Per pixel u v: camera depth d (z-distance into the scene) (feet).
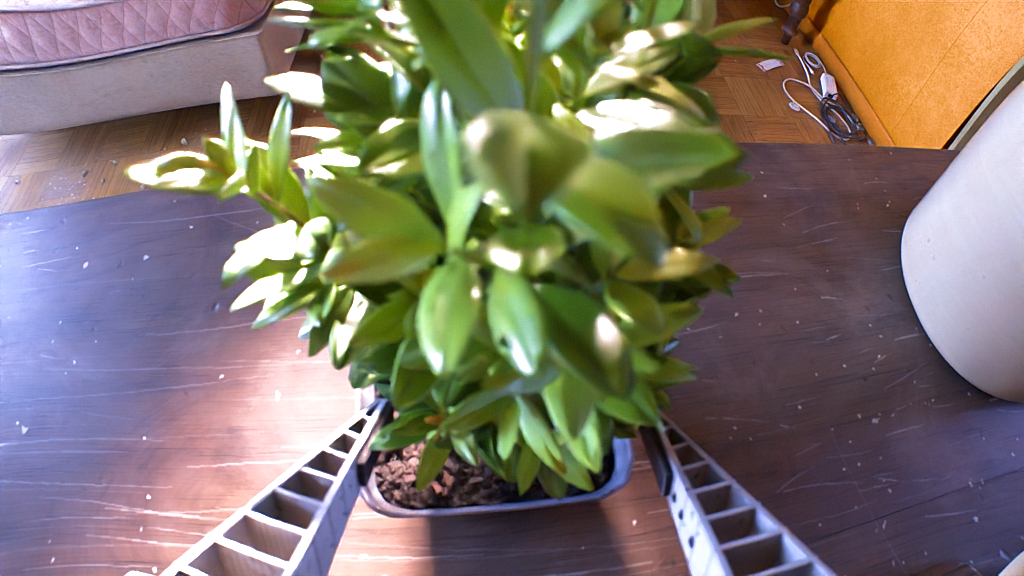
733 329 0.973
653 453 0.433
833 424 0.882
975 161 0.810
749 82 5.217
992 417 0.887
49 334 0.886
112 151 4.432
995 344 0.806
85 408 0.818
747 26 0.282
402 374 0.313
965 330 0.858
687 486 0.363
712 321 0.980
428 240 0.216
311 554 0.288
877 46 4.598
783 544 0.301
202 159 0.271
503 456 0.336
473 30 0.172
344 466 0.373
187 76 3.743
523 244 0.200
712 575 0.288
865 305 1.013
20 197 4.114
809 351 0.955
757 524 0.330
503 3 0.279
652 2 0.258
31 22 3.049
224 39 3.524
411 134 0.271
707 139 0.171
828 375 0.931
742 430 0.875
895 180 1.209
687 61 0.304
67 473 0.753
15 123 3.775
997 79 3.267
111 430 0.804
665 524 0.793
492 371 0.254
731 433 0.872
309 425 0.847
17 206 4.057
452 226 0.200
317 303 0.360
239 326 0.929
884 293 1.030
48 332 0.888
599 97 0.323
